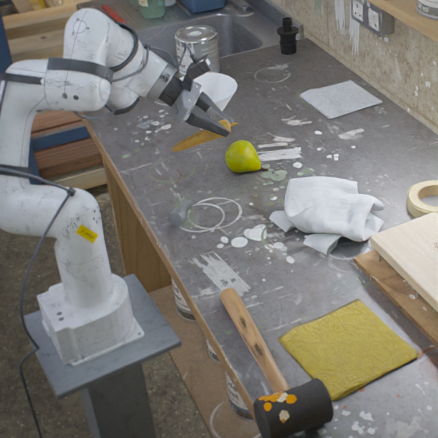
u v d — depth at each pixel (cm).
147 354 133.2
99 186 332.2
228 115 196.1
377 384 121.2
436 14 128.4
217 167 175.6
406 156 177.9
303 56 225.1
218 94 181.7
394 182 169.0
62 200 122.9
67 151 320.3
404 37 188.3
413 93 191.3
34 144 297.3
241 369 124.5
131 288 147.7
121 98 143.4
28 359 248.1
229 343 129.4
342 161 176.6
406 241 142.7
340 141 184.1
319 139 185.1
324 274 143.8
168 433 222.8
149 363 245.9
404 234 144.4
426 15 129.7
